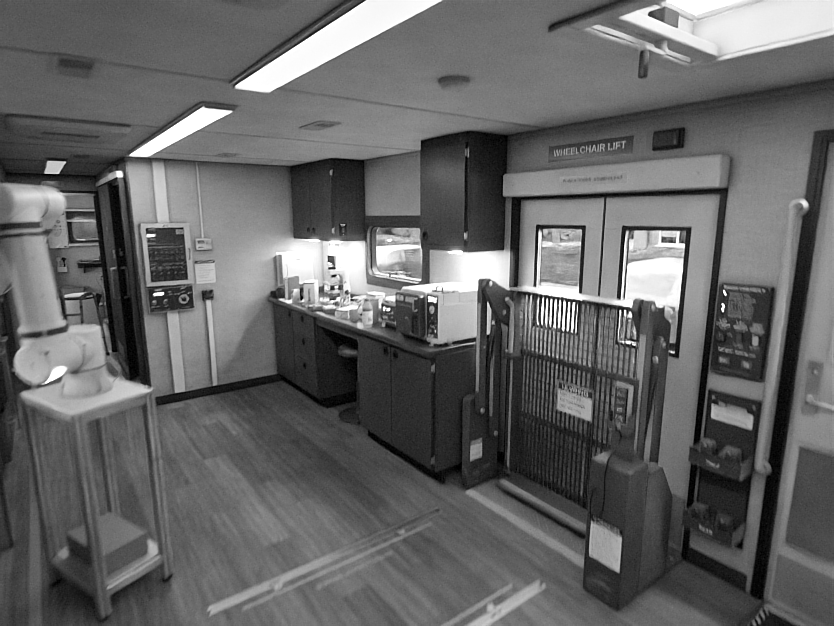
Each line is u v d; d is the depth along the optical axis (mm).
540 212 3050
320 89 1989
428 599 2279
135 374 5451
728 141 2160
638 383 2084
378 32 1304
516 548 2626
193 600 2278
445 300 3093
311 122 2689
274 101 2194
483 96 2116
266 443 3851
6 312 5183
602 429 2684
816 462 2056
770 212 2067
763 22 1485
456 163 3049
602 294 2776
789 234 1959
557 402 2903
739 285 2162
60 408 2026
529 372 3053
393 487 3220
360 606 2240
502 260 3296
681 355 2466
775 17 1460
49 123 2525
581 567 2482
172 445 3823
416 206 3966
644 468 2140
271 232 5015
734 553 2338
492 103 2249
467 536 2726
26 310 1918
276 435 3991
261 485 3250
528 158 3029
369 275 4639
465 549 2619
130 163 4218
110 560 2229
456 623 2144
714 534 2264
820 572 2096
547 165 2924
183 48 1499
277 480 3311
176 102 2207
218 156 4125
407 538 2711
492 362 3098
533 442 3094
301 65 1587
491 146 3071
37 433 2248
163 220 4391
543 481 3079
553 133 2866
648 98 2164
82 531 2370
